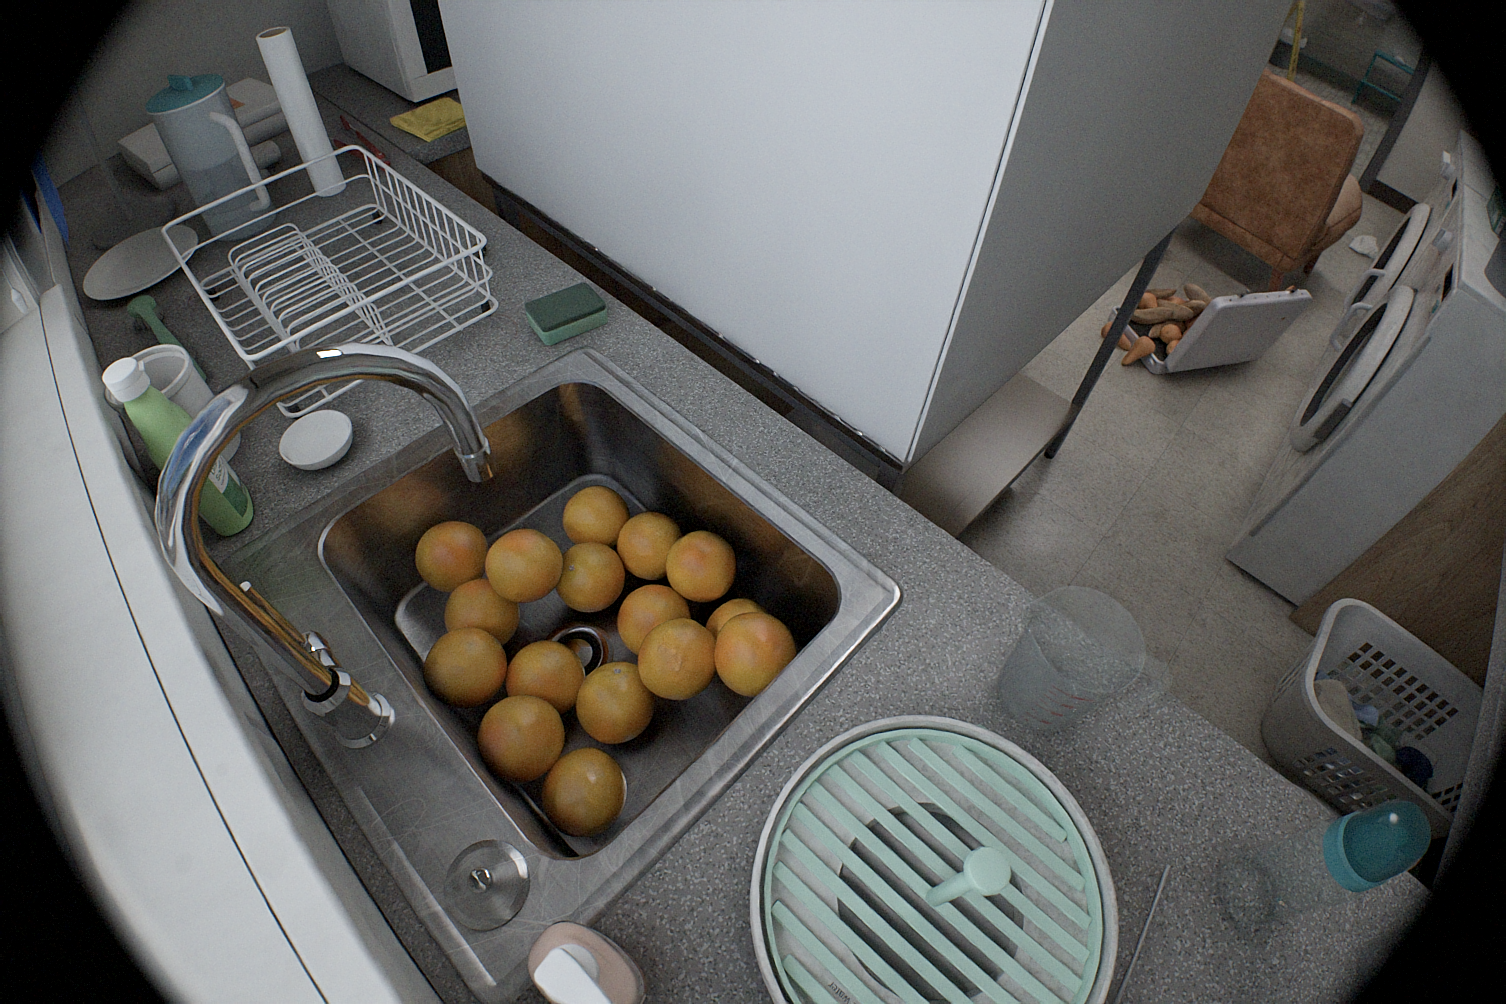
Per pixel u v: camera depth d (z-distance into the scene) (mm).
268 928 324
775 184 774
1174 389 2271
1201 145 1101
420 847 525
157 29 1208
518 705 662
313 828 502
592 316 919
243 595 416
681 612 783
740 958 491
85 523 477
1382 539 1425
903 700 626
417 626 831
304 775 554
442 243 959
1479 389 1149
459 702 694
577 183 1083
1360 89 4384
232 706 405
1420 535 1350
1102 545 1852
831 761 512
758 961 442
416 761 568
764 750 591
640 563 833
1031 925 454
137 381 561
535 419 869
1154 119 814
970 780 519
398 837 528
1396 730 1446
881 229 702
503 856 519
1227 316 2021
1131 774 587
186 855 342
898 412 837
